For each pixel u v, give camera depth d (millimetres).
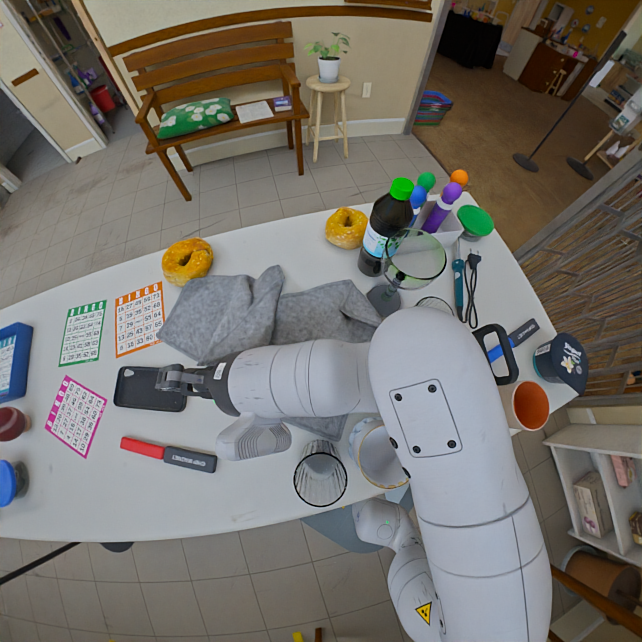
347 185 1571
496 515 81
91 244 1412
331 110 1573
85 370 370
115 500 291
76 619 583
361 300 401
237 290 404
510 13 2889
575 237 1462
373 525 365
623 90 2936
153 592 696
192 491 305
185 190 1441
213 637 633
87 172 1778
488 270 451
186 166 1604
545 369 339
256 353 204
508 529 76
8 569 617
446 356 105
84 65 1774
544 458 911
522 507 82
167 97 1109
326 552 804
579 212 789
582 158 1997
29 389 350
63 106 1414
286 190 1550
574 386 301
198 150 1584
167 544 791
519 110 2352
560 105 2707
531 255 981
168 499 298
